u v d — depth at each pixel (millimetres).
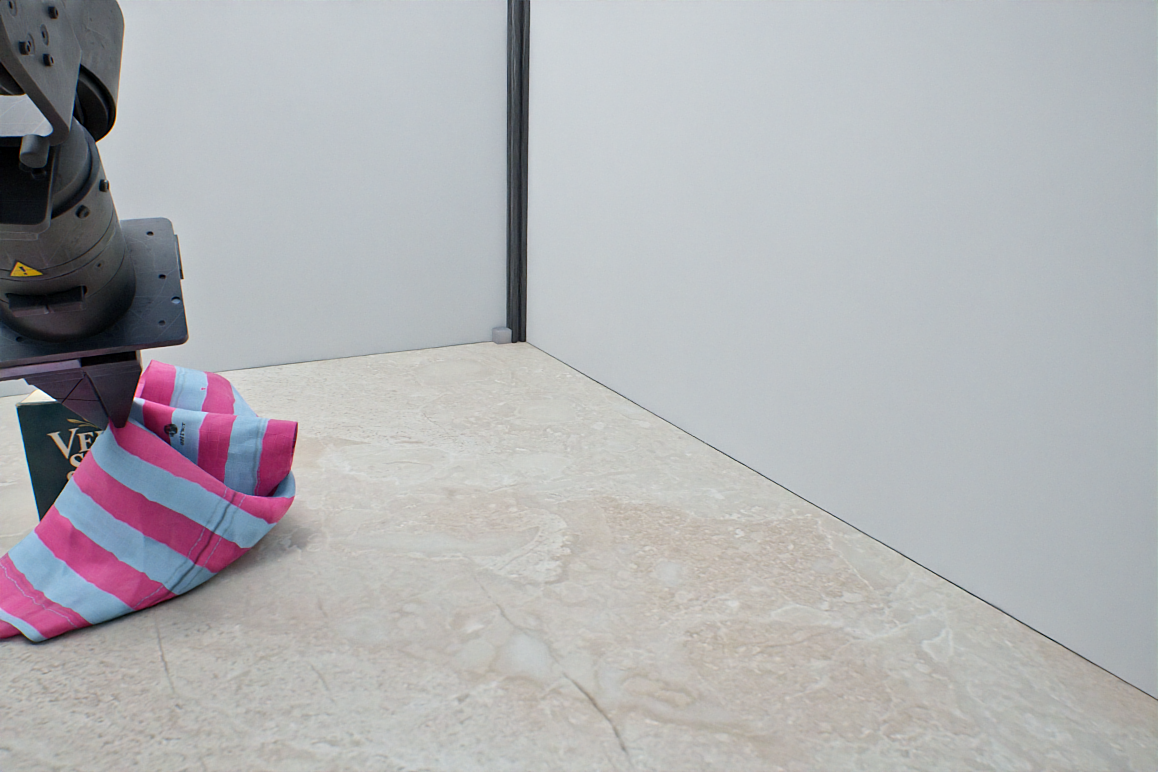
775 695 339
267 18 698
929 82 401
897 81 419
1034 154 357
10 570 395
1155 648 335
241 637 366
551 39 769
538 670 351
